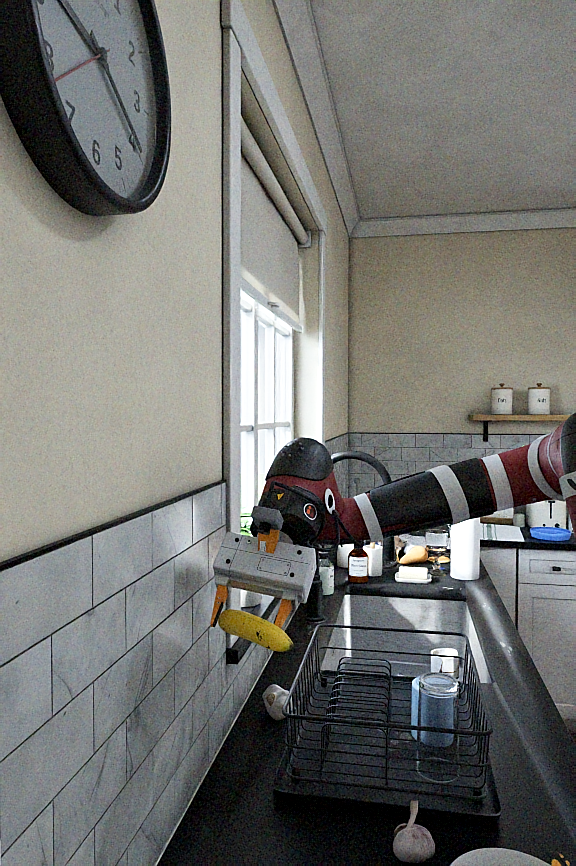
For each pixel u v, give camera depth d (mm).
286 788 973
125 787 726
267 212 1820
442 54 1876
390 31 1763
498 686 1345
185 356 934
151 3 692
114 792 699
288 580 790
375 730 1151
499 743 1114
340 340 3153
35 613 546
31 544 552
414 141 2482
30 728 540
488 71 1969
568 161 2676
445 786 979
